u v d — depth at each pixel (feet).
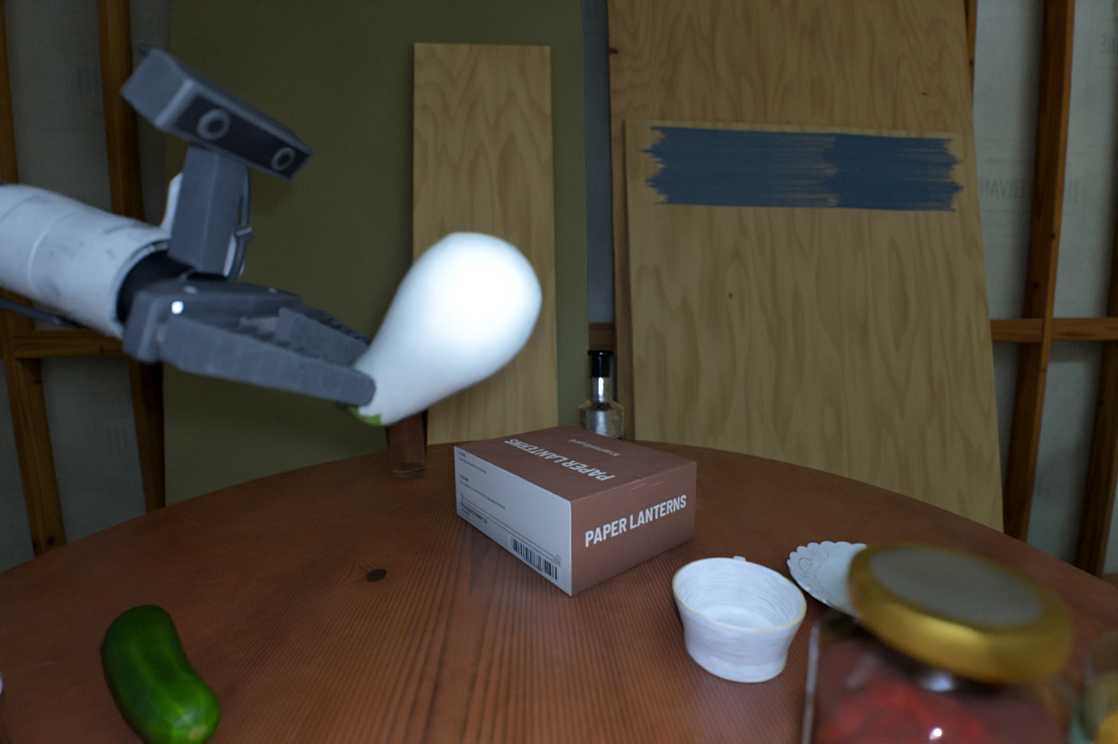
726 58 4.764
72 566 1.718
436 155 4.450
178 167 4.362
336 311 4.453
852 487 2.487
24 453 4.919
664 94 4.705
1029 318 5.863
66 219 0.892
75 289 0.868
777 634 1.119
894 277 4.745
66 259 0.861
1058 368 6.088
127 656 1.057
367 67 4.513
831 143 4.779
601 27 5.153
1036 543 6.381
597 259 5.450
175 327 0.773
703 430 4.500
